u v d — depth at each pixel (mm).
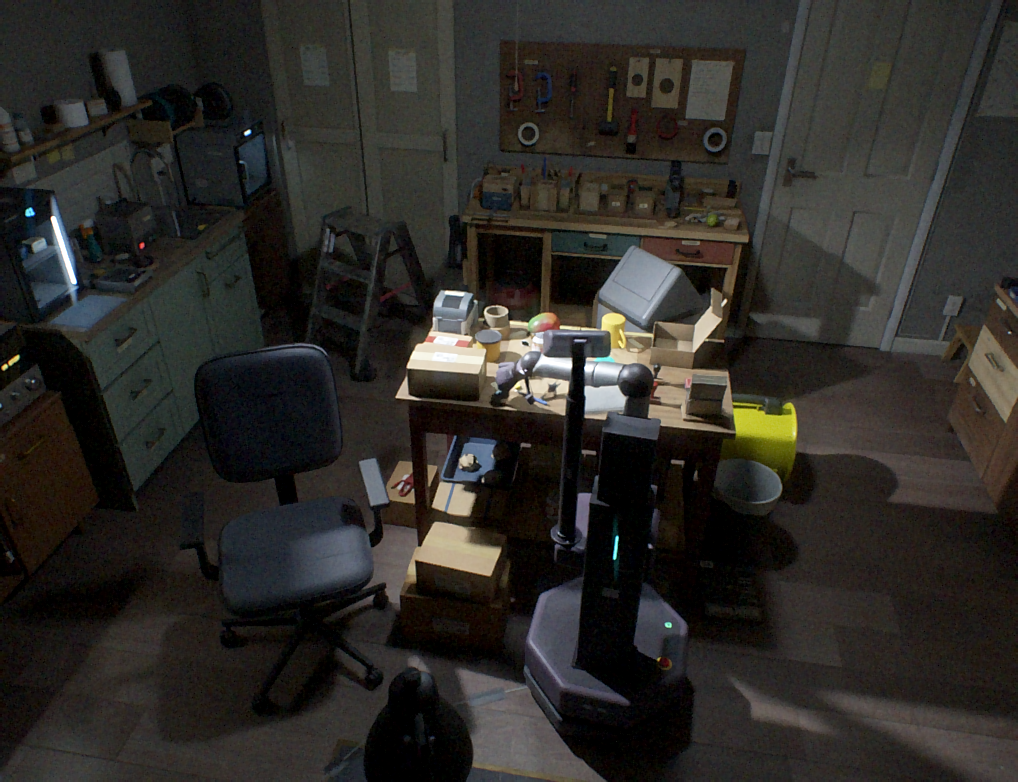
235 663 2697
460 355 2563
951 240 4176
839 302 4482
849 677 2671
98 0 3557
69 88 3433
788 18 3746
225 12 4184
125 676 2649
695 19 3817
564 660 2413
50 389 3036
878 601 2958
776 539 3235
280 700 2576
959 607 2937
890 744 2463
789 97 3923
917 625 2863
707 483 2551
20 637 2781
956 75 3756
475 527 2858
